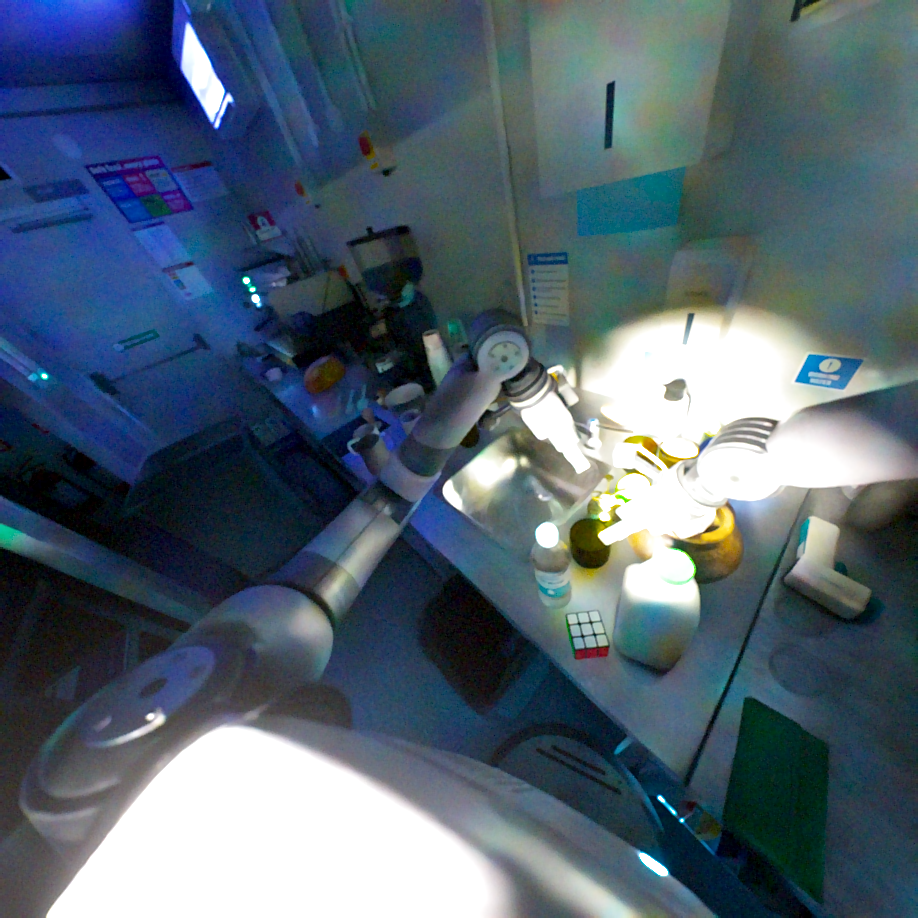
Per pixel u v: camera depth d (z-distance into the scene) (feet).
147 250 7.182
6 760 2.622
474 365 1.182
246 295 6.645
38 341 6.656
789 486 2.121
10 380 5.545
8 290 6.297
